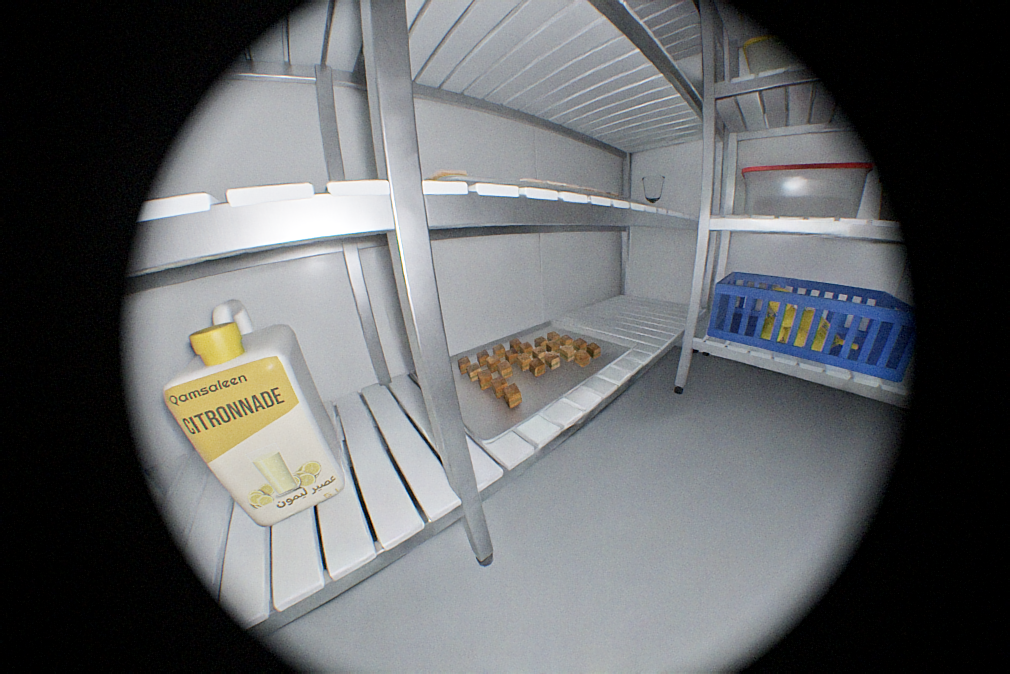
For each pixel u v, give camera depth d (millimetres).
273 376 233
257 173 371
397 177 181
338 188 158
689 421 700
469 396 537
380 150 174
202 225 112
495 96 569
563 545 427
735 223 569
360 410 506
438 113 557
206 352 195
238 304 280
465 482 311
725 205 839
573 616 316
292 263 455
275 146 376
